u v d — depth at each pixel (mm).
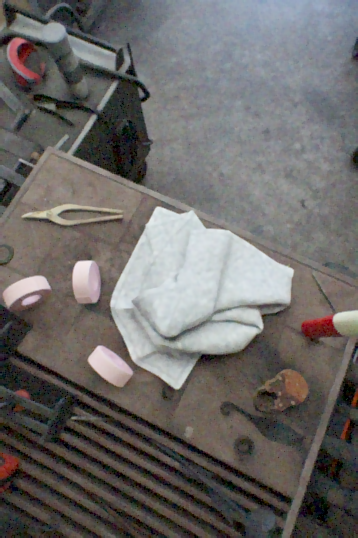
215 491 462
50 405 505
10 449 509
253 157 1736
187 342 478
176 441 513
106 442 495
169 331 459
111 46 1009
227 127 1784
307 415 501
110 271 561
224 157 1738
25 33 1090
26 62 1057
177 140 1768
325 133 1766
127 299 543
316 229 1630
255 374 517
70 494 479
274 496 485
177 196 1685
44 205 593
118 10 1998
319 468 1204
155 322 475
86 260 567
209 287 486
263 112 1804
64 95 1024
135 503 490
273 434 492
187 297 470
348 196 1672
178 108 1819
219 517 481
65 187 602
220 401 507
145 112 1815
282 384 493
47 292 526
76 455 498
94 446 507
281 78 1859
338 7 1976
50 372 548
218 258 507
